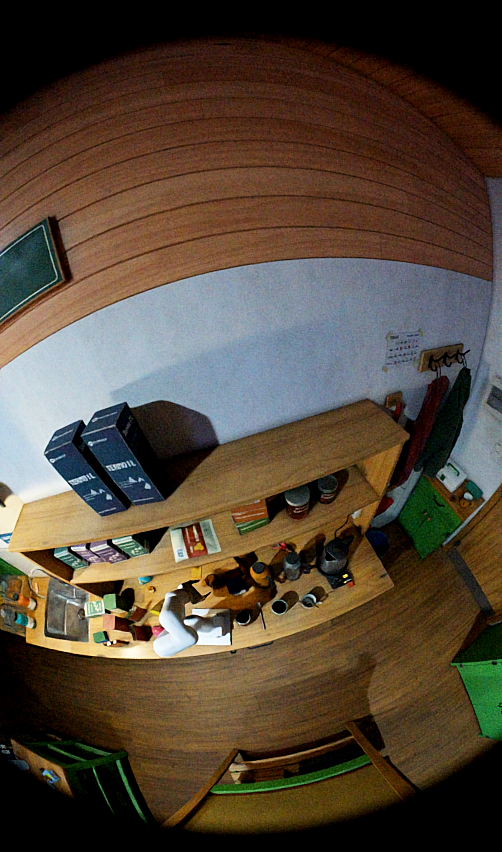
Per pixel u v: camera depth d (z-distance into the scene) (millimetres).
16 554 930
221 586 1093
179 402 674
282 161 308
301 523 897
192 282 485
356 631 1282
